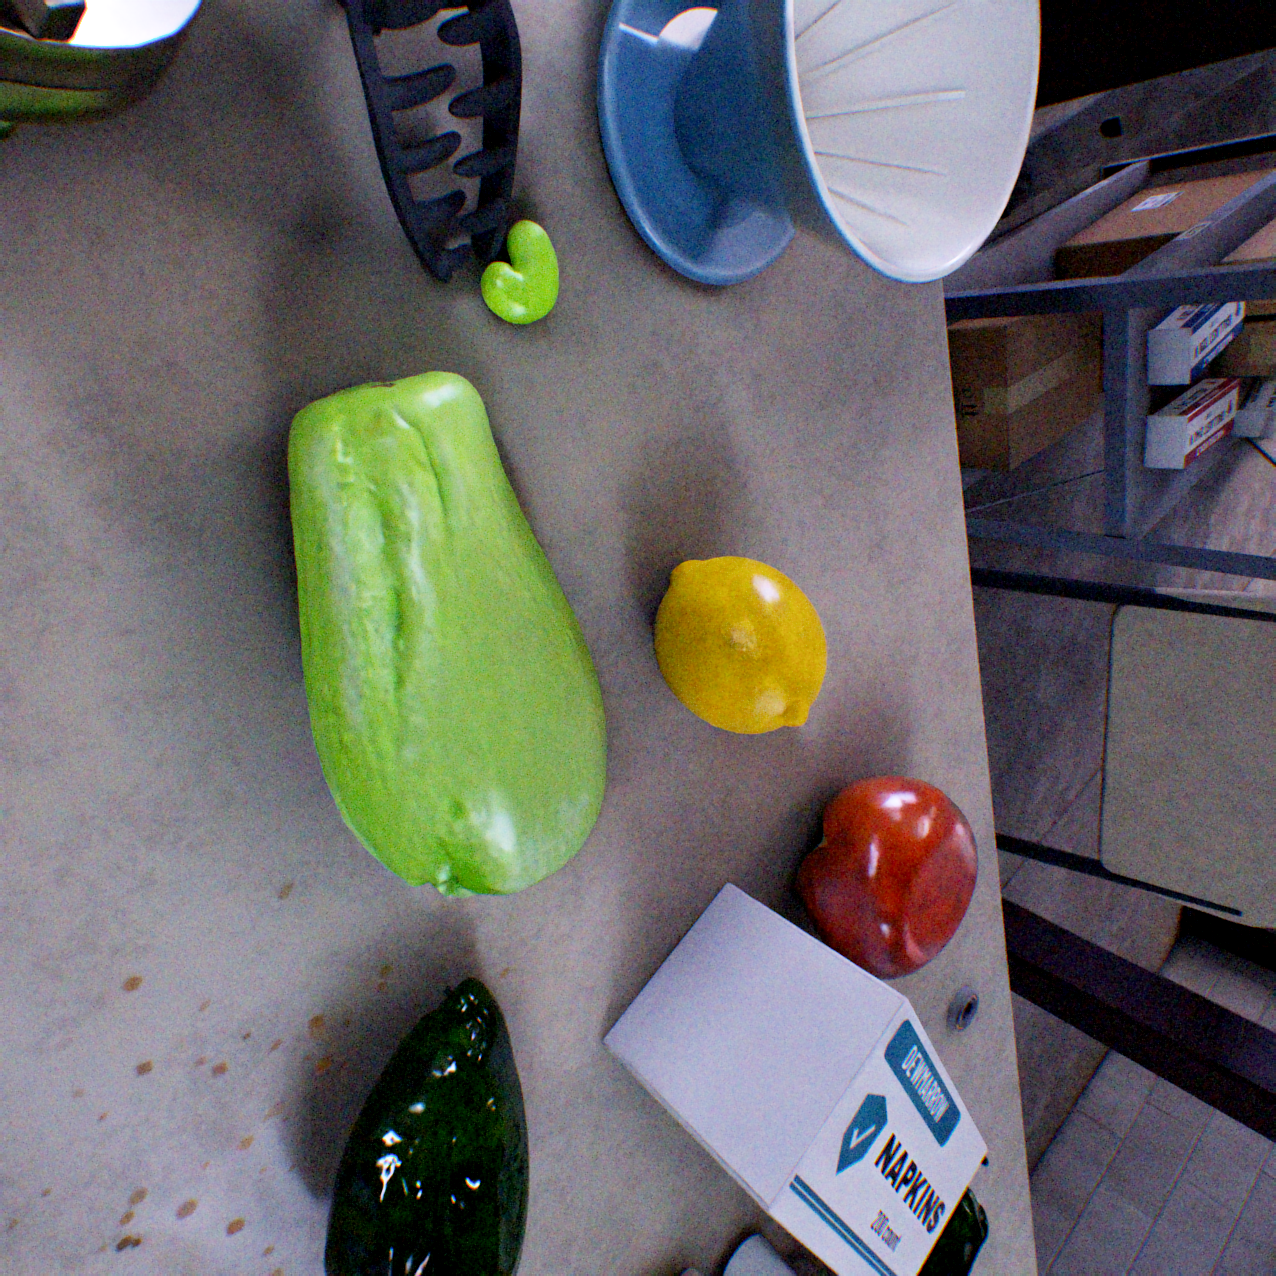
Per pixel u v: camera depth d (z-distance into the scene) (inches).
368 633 7.42
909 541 16.43
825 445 14.13
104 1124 9.10
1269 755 30.72
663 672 11.55
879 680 16.93
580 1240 14.98
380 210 8.69
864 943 14.92
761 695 10.65
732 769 14.59
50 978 8.41
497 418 10.12
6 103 4.93
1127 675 32.76
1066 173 56.47
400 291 9.02
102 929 8.62
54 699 7.87
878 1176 13.12
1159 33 22.37
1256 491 122.77
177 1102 9.57
